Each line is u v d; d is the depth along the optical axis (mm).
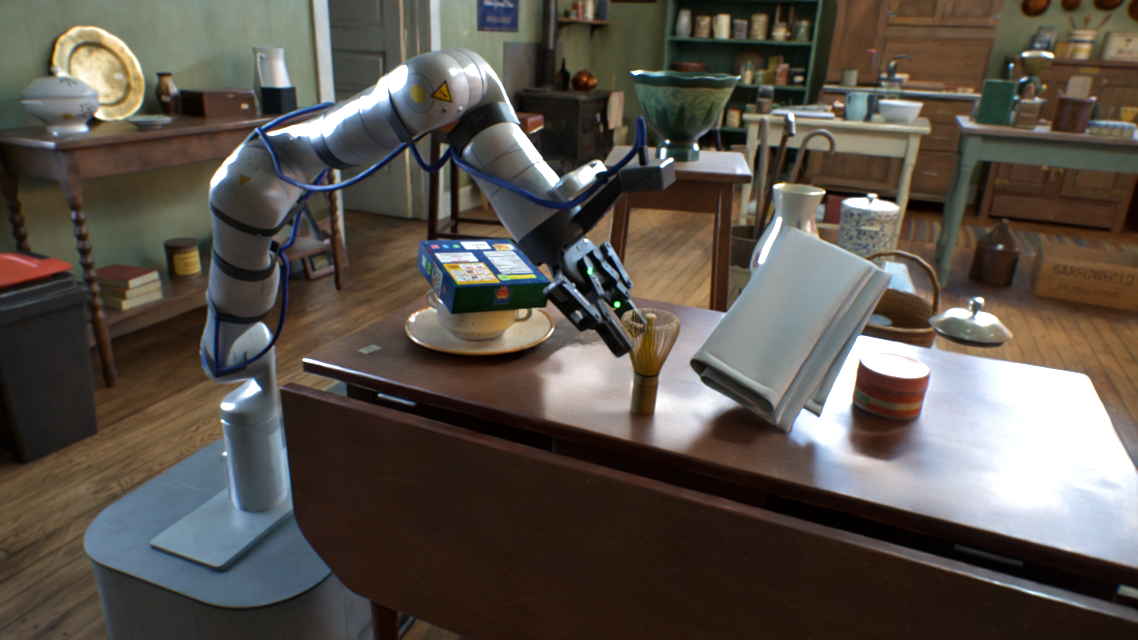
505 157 727
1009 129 3324
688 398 826
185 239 2757
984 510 645
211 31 2899
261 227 898
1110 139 3167
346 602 1234
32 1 2297
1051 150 3307
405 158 4450
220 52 2954
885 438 758
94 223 2603
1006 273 3684
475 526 801
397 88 727
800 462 709
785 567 660
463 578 834
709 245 4258
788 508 725
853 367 922
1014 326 3183
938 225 4923
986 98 3463
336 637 1222
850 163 5335
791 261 845
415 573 865
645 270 3758
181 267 2709
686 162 1561
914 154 3533
